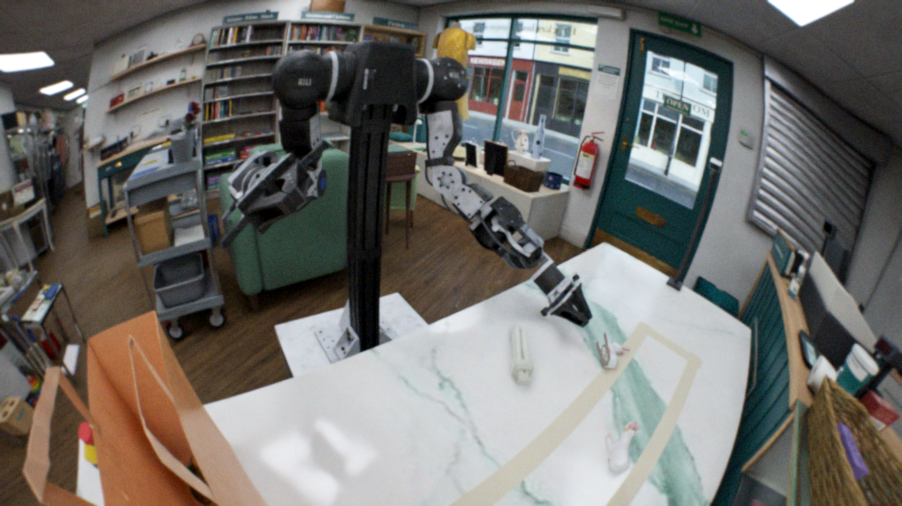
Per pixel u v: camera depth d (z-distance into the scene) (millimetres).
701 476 311
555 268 653
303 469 336
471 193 658
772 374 423
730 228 1785
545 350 625
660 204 2278
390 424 438
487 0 2865
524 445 427
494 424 460
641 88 2125
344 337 864
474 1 2990
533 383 545
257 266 1442
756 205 1510
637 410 485
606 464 387
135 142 1995
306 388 464
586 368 585
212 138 2559
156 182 911
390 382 511
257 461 321
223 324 1409
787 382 297
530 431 451
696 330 716
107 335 158
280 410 413
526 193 2547
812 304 402
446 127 653
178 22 1659
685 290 914
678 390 522
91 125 1247
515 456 408
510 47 3034
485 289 2115
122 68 1242
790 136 1068
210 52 2219
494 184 2738
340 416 433
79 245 1424
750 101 1339
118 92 1450
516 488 358
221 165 2747
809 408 151
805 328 391
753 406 439
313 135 556
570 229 2938
